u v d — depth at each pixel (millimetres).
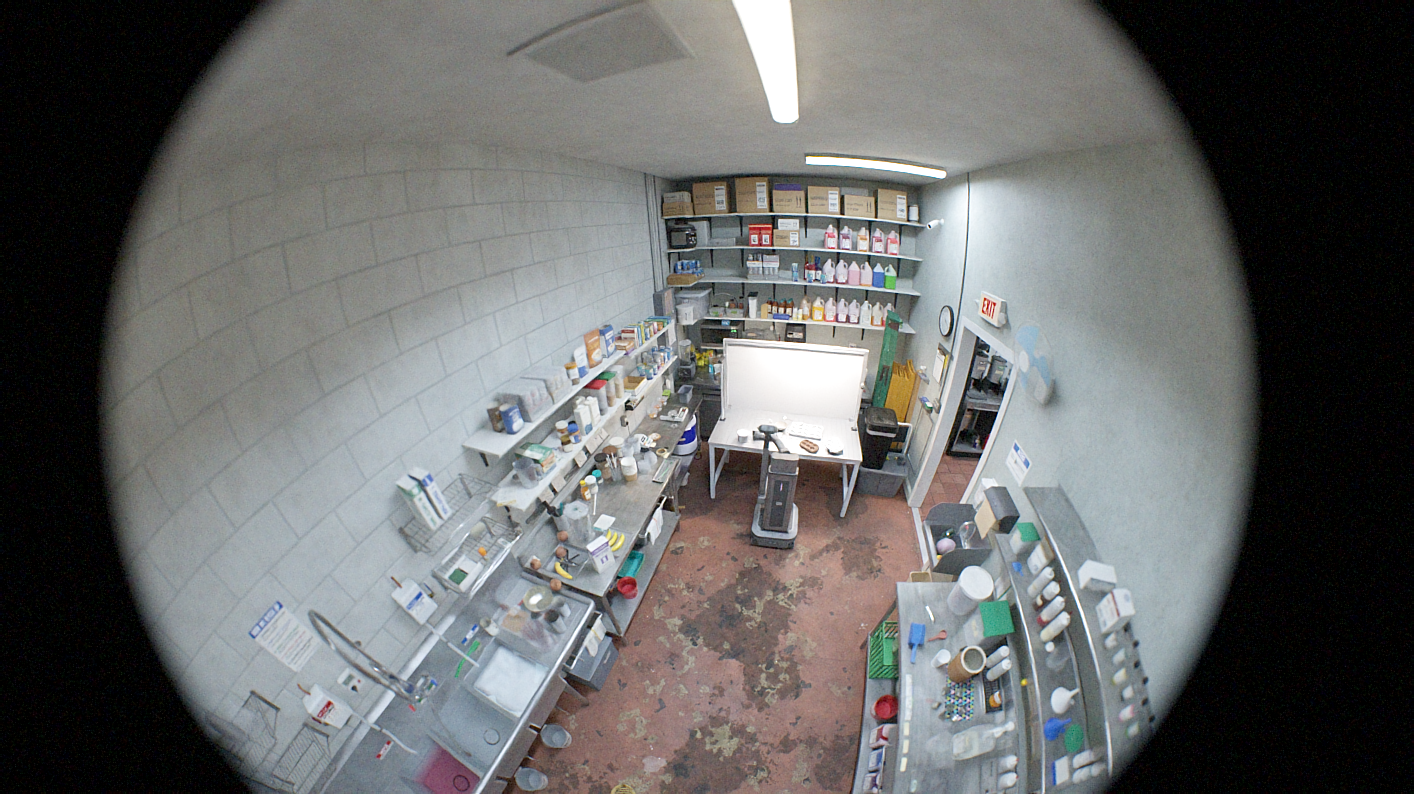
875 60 659
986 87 547
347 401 955
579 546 2154
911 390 3408
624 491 2638
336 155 649
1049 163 818
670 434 3380
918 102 893
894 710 1278
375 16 197
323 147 579
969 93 645
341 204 757
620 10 481
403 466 1231
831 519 3262
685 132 1764
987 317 1803
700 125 1628
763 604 2520
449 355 1451
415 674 1045
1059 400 1067
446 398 1459
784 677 1915
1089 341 822
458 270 1418
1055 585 736
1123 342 592
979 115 786
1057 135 573
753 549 3062
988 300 1770
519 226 1749
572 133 1523
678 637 2318
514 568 1871
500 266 1680
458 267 1414
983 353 3295
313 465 805
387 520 1129
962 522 1938
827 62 753
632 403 3331
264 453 602
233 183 288
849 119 1322
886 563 2652
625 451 2854
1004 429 1613
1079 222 743
